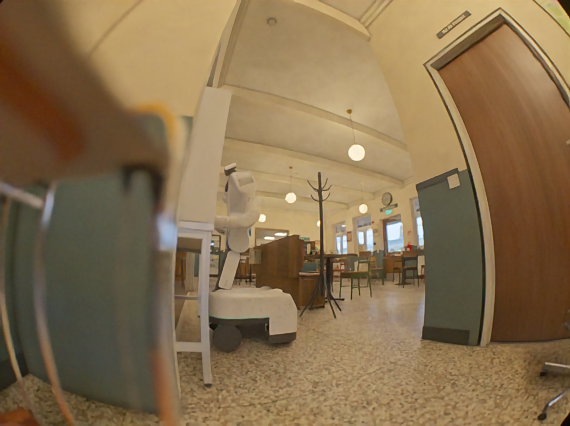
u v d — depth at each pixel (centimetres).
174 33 77.3
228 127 431.2
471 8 57.2
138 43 68.7
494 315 73.2
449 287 103.5
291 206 1028.5
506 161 76.2
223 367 92.5
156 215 14.6
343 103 350.7
